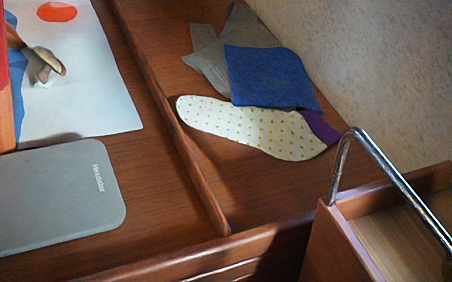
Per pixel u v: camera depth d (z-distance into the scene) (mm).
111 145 675
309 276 565
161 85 787
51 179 590
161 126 717
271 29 983
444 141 634
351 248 491
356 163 720
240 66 838
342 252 504
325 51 841
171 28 916
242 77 816
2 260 525
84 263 538
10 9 885
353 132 473
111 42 855
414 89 674
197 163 639
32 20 870
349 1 778
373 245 540
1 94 585
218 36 919
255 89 800
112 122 707
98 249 554
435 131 647
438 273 524
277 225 574
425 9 644
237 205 630
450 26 611
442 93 631
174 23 930
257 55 864
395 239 550
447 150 631
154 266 513
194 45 881
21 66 766
